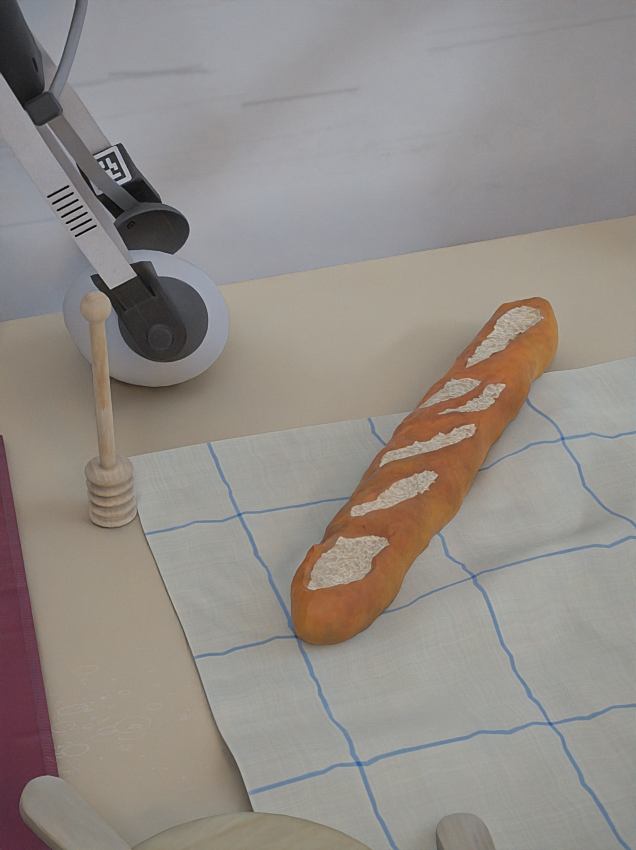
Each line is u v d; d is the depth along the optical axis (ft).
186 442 2.456
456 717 1.979
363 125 2.891
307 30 2.755
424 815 1.879
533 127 3.005
